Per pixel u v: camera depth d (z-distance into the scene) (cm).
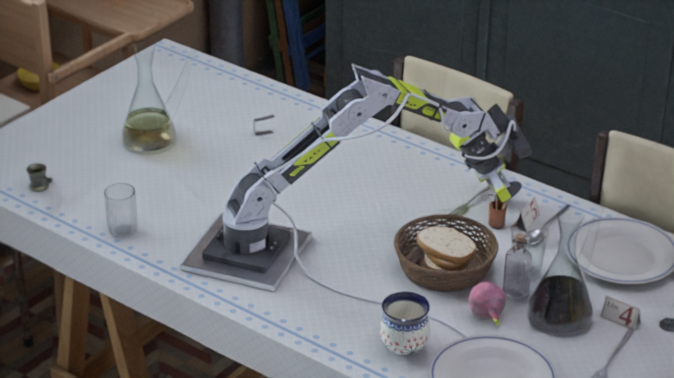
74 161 358.9
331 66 512.9
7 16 395.6
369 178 354.3
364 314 312.7
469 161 339.5
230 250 324.9
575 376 297.4
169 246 331.4
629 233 335.1
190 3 428.1
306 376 304.2
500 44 466.6
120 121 374.0
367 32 496.2
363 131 371.3
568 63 454.0
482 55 471.1
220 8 510.3
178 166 357.6
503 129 333.7
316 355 301.9
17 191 348.3
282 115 377.1
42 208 342.8
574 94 457.6
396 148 365.1
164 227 337.2
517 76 467.5
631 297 318.3
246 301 315.8
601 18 440.2
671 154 334.0
